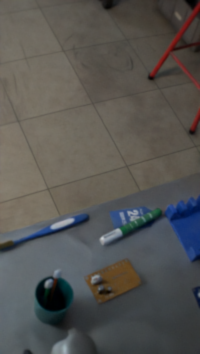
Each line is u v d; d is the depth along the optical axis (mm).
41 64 2236
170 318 884
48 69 2227
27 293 860
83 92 2190
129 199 1002
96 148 2042
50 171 1943
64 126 2071
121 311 875
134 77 2299
